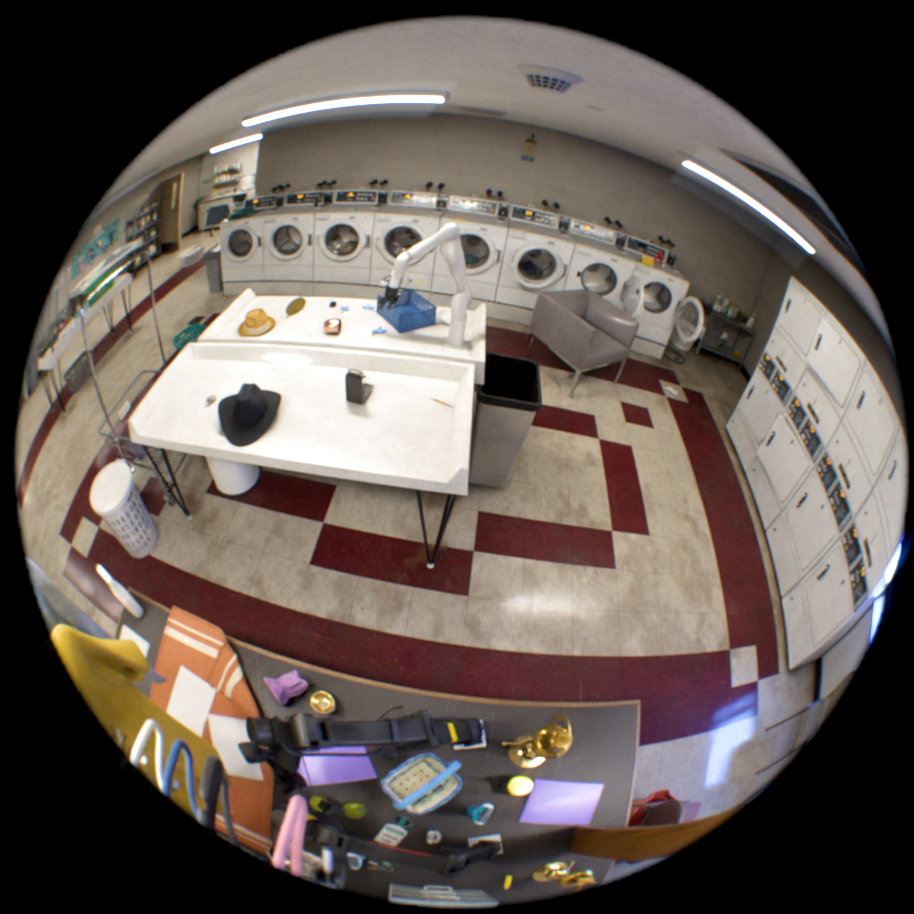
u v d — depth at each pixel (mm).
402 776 881
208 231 7056
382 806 802
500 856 686
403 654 2032
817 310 2117
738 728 1686
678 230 4153
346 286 4435
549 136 3580
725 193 2742
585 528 2759
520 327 4531
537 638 2185
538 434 3336
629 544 2705
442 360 2222
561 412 3573
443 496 2794
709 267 4404
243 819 602
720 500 3119
